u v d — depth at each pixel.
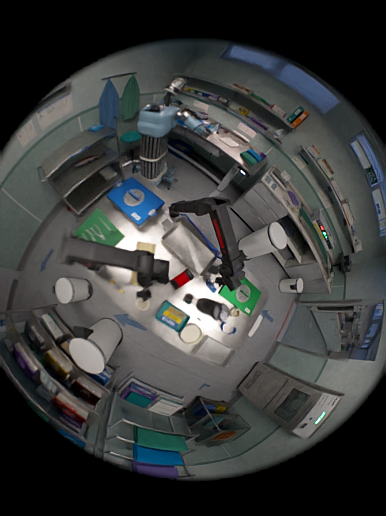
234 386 1.495
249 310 0.801
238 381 1.536
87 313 1.148
